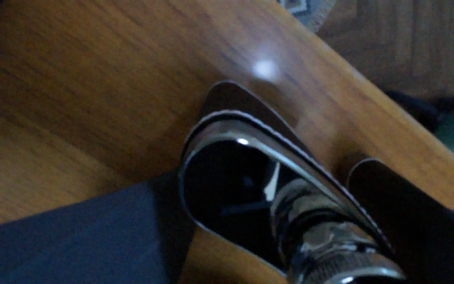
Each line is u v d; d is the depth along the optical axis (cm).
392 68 92.1
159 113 12.9
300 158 5.3
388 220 9.7
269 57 12.1
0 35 11.7
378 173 11.3
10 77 12.2
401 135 13.5
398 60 91.3
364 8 85.8
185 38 11.8
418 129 13.4
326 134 13.4
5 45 11.8
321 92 12.7
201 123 5.1
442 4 85.8
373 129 13.4
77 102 12.7
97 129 13.1
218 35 11.8
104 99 12.6
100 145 13.4
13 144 13.3
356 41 89.1
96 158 13.6
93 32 11.7
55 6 11.3
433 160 14.0
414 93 95.1
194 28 11.7
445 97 89.0
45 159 13.6
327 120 13.2
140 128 13.1
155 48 11.9
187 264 15.9
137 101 12.7
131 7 11.4
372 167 11.8
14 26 11.5
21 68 12.1
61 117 12.9
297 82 12.5
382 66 91.8
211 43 11.9
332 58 12.2
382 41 89.2
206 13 11.5
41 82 12.3
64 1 11.3
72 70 12.2
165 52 12.0
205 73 12.3
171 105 12.8
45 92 12.5
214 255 15.7
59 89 12.5
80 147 13.4
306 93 12.7
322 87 12.6
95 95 12.6
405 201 9.4
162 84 12.5
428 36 88.9
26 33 11.6
